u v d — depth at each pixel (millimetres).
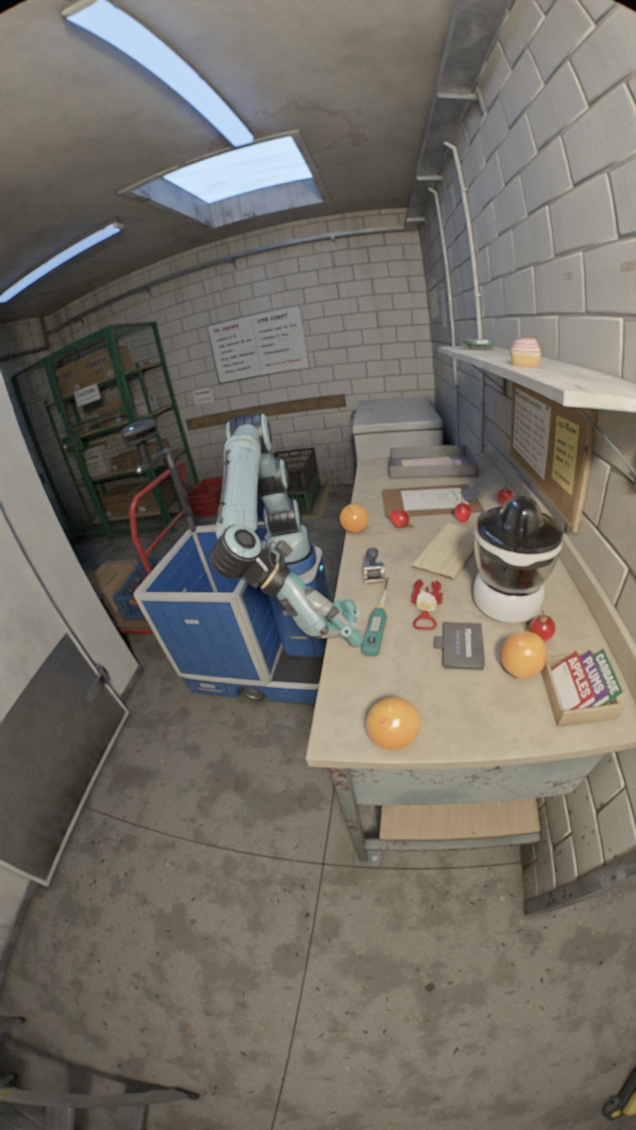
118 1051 432
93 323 2959
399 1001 646
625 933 593
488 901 873
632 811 459
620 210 291
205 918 941
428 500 1212
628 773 501
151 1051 466
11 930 731
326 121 853
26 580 1195
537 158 416
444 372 2443
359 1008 644
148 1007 622
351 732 587
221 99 573
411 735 507
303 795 1334
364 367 3051
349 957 802
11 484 1177
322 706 639
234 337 2996
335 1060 484
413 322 2738
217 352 3096
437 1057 444
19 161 497
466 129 647
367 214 2194
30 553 1291
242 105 657
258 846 1174
